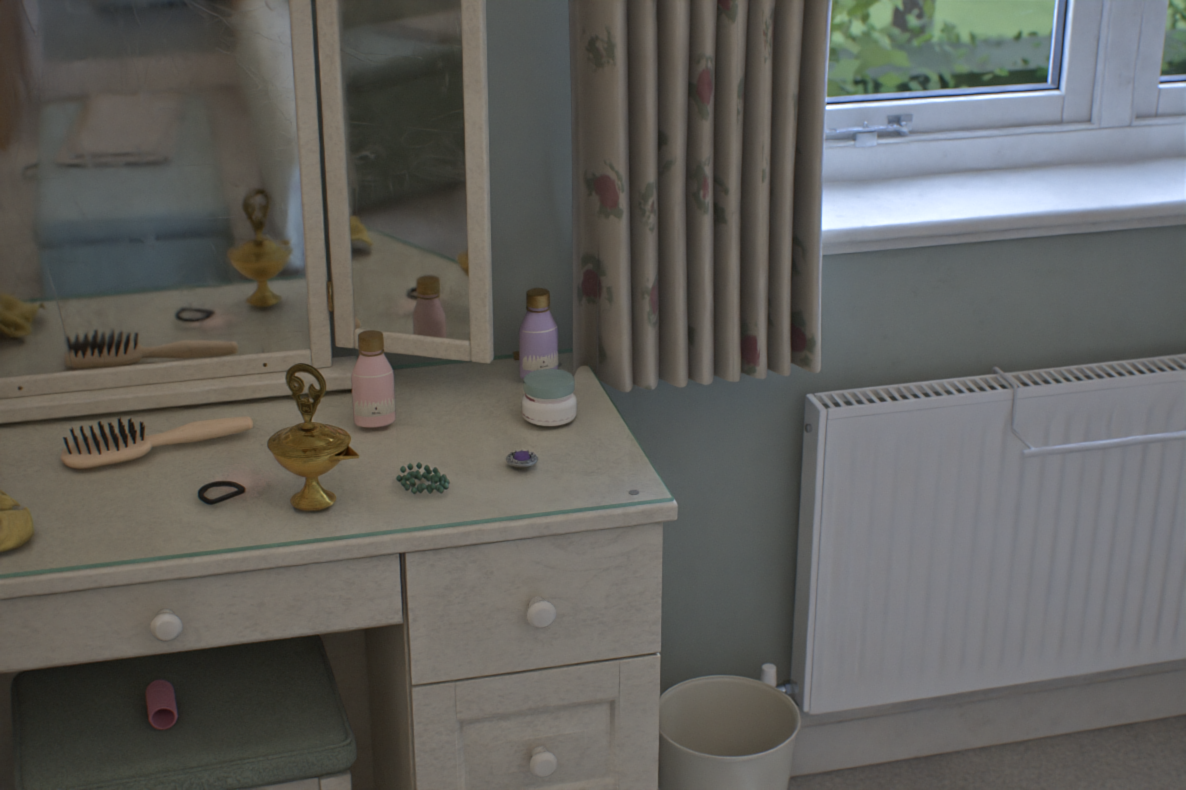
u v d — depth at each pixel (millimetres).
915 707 2890
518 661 2134
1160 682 2990
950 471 2640
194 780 2167
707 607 2735
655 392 2573
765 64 2272
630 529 2101
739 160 2326
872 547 2664
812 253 2399
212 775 2172
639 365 2409
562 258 2460
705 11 2228
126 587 1978
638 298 2376
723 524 2685
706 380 2424
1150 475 2732
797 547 2732
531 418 2260
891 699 2774
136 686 2307
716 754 2726
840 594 2675
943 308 2632
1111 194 2644
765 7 2244
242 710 2270
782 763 2555
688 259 2385
